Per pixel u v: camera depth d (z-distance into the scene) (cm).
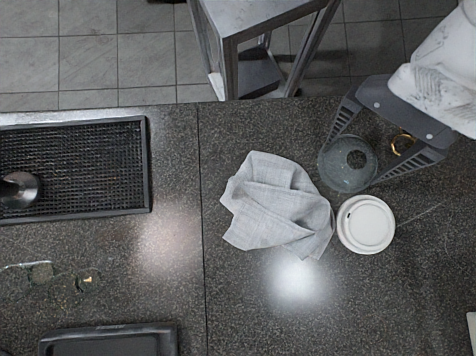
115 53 143.9
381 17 146.9
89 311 41.6
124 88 141.9
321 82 142.5
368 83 30.7
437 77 22.3
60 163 43.7
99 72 142.7
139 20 146.2
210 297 41.9
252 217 41.7
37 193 41.8
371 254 42.8
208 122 45.1
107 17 146.2
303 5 62.4
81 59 143.5
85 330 38.7
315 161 44.4
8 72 142.4
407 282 42.3
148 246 42.8
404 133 43.6
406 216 43.5
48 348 37.0
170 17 146.4
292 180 42.9
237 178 42.8
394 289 42.2
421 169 44.3
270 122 45.1
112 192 42.6
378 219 42.0
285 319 41.6
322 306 41.8
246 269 42.4
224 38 61.2
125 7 147.0
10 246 42.7
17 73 142.3
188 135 44.8
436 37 23.7
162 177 44.0
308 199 39.4
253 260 42.6
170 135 44.8
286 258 42.6
